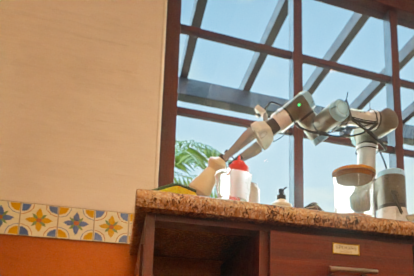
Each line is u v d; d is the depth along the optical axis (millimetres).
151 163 1518
